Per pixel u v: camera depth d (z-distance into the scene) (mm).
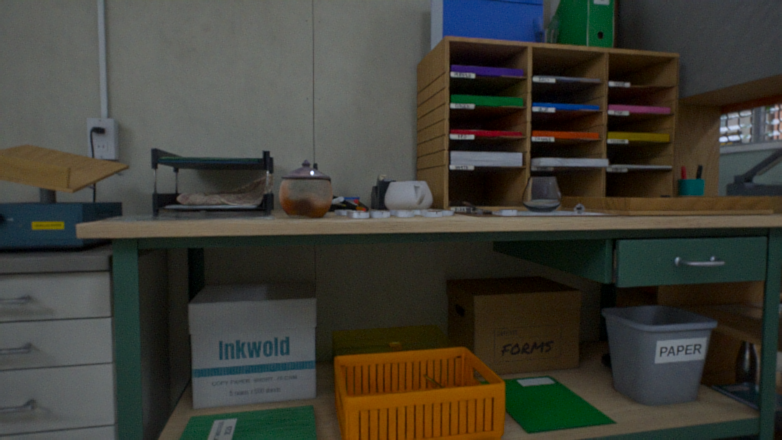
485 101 1330
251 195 1338
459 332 1528
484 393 1033
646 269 1049
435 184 1390
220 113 1490
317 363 1525
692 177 1638
